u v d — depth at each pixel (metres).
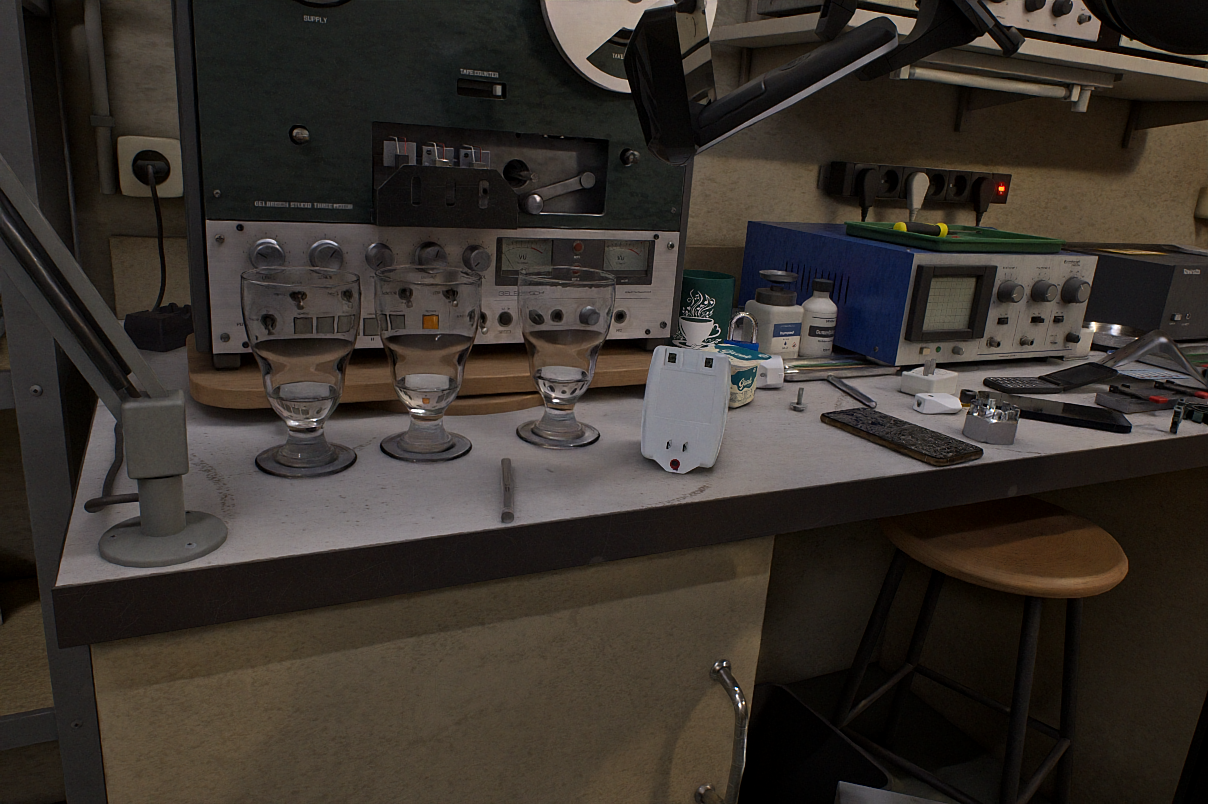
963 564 1.133
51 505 0.803
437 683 0.621
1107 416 0.921
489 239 0.816
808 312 1.098
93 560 0.497
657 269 0.904
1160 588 1.321
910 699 1.775
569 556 0.607
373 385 0.760
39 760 1.180
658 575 0.681
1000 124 1.598
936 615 1.727
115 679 0.521
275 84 0.702
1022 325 1.132
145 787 0.549
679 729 0.740
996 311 1.103
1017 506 1.335
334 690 0.587
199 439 0.691
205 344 0.739
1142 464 0.880
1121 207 1.811
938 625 1.724
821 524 0.706
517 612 0.633
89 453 0.647
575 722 0.688
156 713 0.538
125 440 0.488
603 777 0.718
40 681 0.902
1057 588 1.100
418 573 0.559
